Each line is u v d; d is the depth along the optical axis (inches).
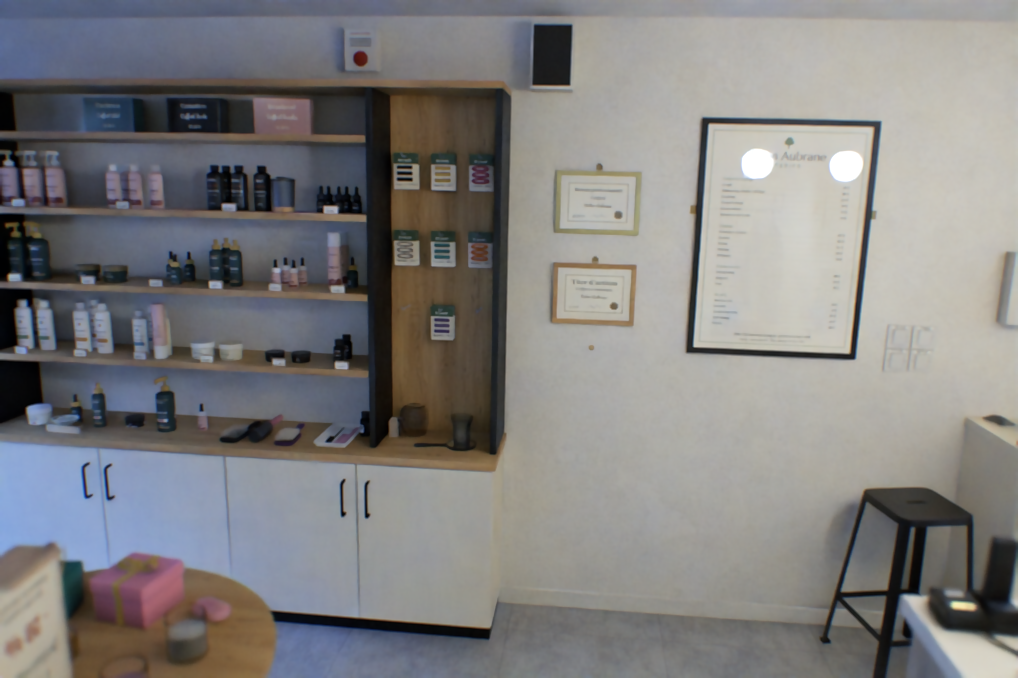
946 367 109.78
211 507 111.07
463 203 111.48
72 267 120.21
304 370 108.79
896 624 117.70
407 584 110.32
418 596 110.53
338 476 108.06
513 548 122.07
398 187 109.52
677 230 109.81
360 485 107.99
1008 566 55.22
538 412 117.22
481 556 108.28
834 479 114.66
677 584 120.50
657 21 104.56
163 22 111.25
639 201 108.88
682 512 118.07
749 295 110.19
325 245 115.41
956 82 102.25
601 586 121.85
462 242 112.61
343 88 102.50
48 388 124.82
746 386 113.23
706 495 117.15
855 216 106.59
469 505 106.93
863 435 112.92
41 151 116.98
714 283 110.35
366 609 111.80
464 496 106.74
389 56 109.04
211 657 60.59
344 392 119.73
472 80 98.68
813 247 107.98
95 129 108.96
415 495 107.45
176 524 112.21
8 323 116.84
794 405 113.07
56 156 116.89
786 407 113.25
